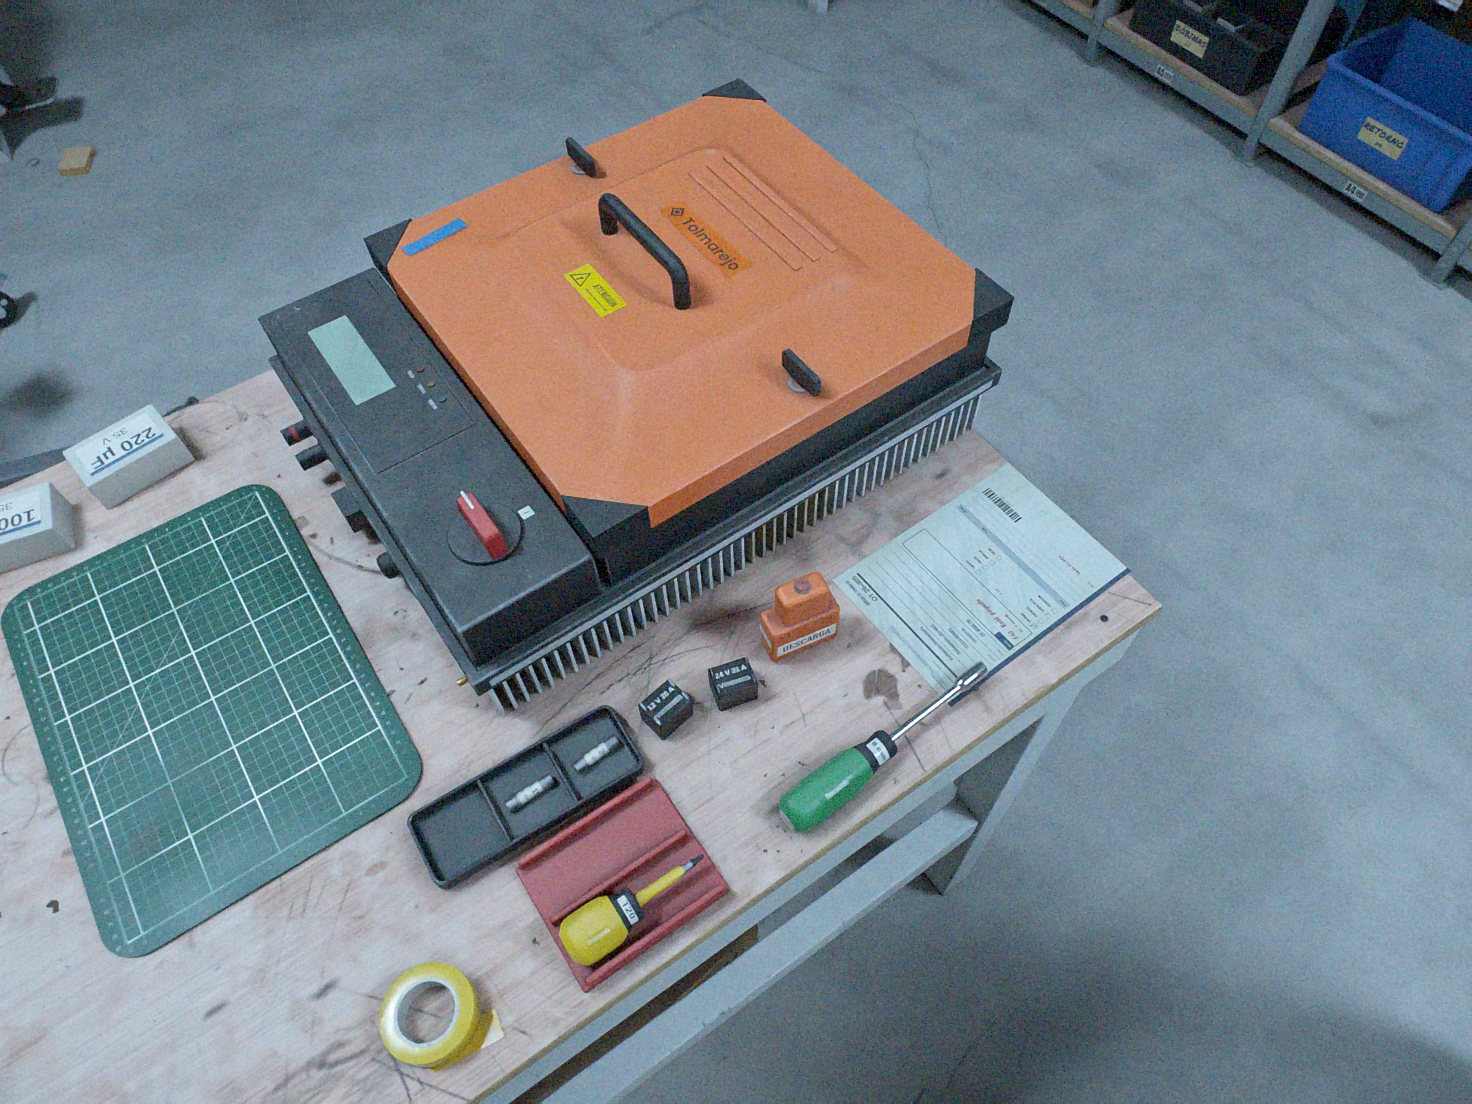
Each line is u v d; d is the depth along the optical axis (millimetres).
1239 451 1951
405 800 761
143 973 695
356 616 849
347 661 822
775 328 792
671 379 761
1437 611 1752
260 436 959
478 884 726
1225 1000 1414
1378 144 2171
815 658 823
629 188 876
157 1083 658
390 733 787
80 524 905
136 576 870
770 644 794
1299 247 2270
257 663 822
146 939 704
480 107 2601
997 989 1425
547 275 817
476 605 698
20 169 2482
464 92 2639
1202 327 2136
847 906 1161
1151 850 1530
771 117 962
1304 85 2407
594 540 700
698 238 839
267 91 2652
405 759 775
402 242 869
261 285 2243
